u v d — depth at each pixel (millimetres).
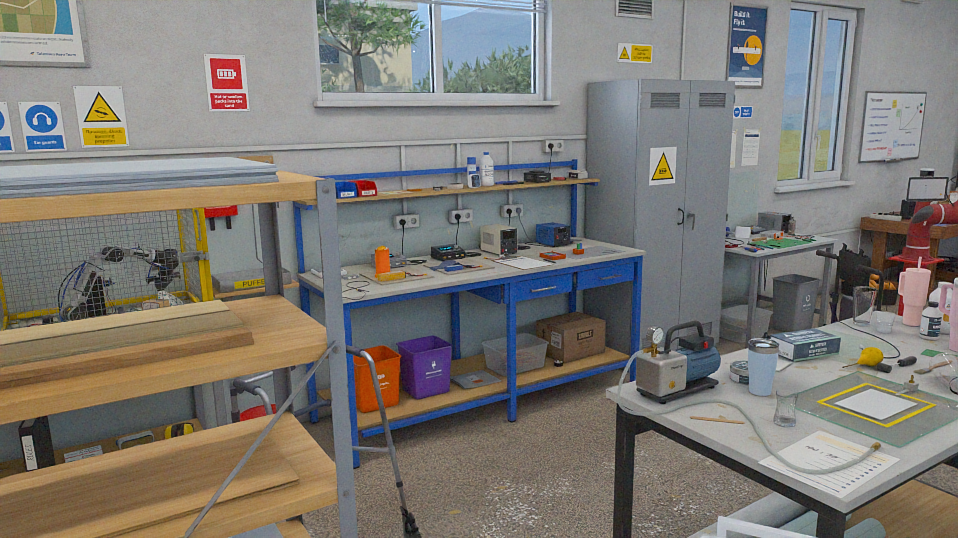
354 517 1360
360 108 3844
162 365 1160
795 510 2563
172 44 3288
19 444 3247
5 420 1014
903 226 6327
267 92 3561
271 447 1477
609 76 4758
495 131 4344
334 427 1301
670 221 4596
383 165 3979
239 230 3611
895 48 6573
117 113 3214
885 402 2048
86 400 1068
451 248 4084
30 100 3030
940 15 6895
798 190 6059
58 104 3085
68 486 1332
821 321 5502
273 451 1459
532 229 4640
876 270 3649
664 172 4482
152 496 1291
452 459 3525
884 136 6722
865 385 2178
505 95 4423
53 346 1213
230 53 3432
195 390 3575
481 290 3939
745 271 5959
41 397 1034
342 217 3903
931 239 6228
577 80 4617
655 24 4897
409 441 3731
